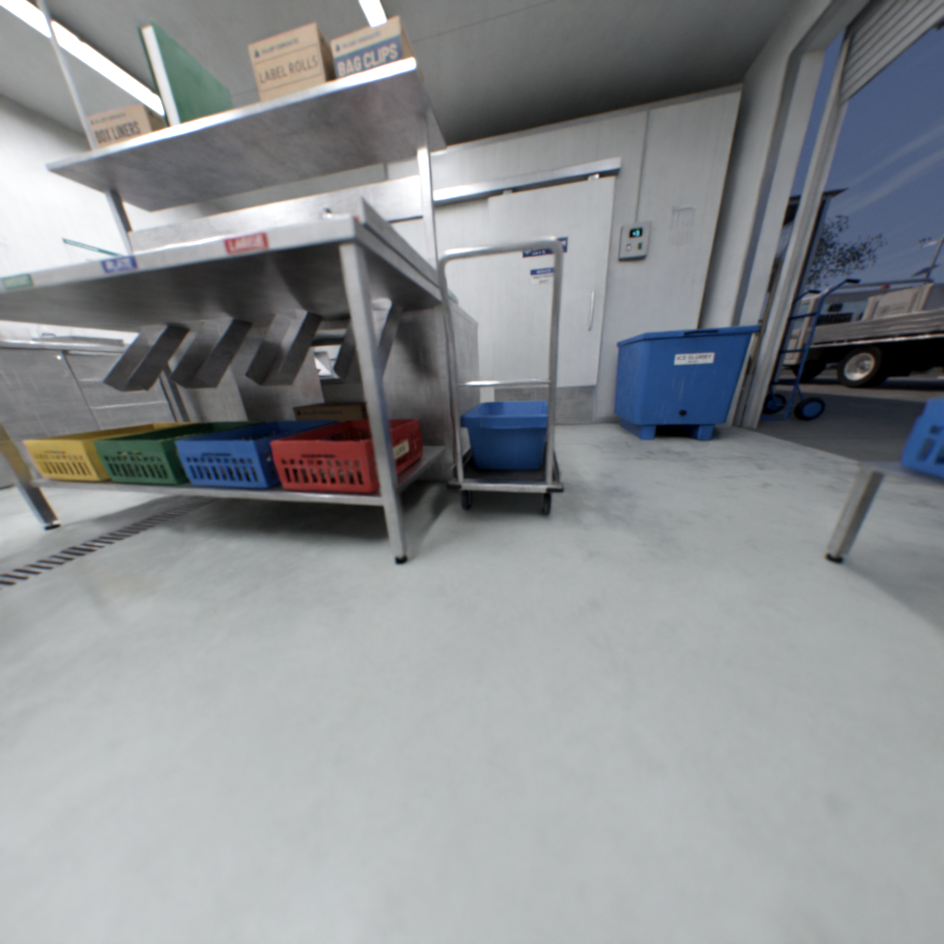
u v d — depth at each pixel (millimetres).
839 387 5239
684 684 519
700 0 1706
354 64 959
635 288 2532
